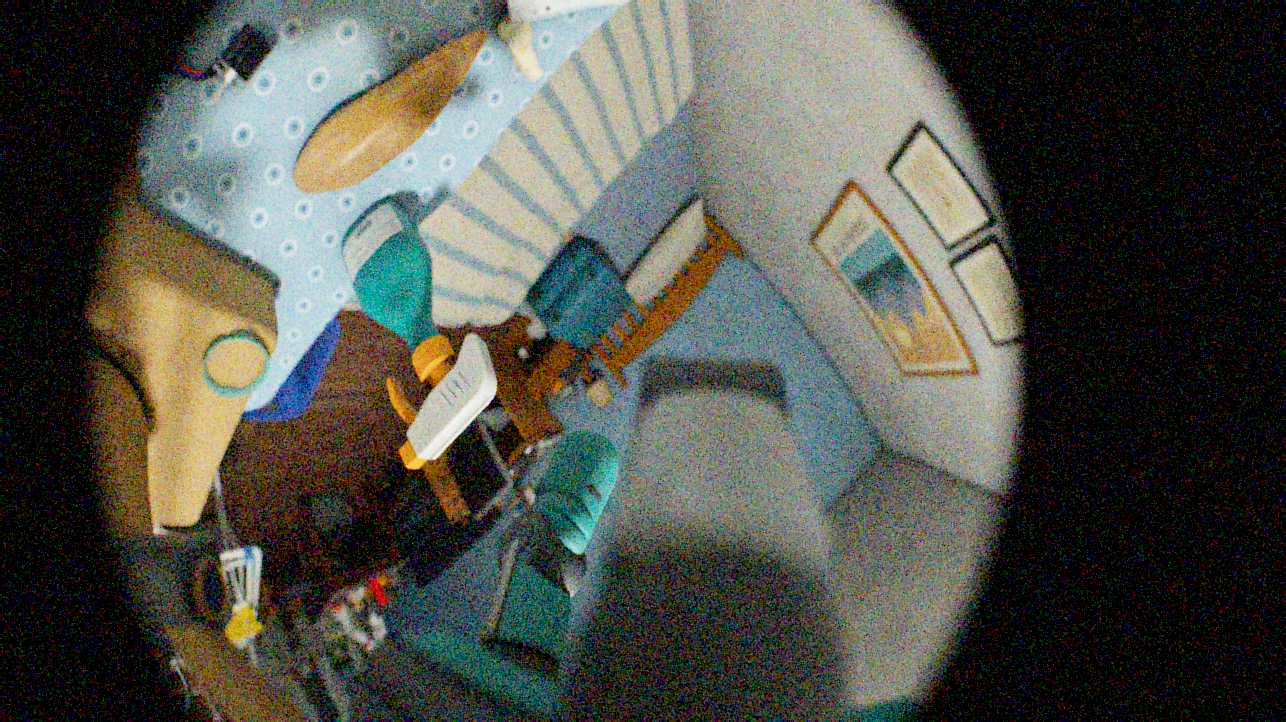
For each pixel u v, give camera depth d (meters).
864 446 1.584
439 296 0.927
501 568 0.096
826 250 1.061
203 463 0.215
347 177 0.201
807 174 0.865
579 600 2.536
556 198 0.950
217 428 0.212
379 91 0.183
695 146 1.486
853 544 1.217
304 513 1.934
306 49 0.134
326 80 0.163
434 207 0.335
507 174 0.766
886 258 0.712
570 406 2.610
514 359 2.460
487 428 2.238
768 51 0.589
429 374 0.235
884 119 0.405
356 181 0.213
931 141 0.304
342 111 0.176
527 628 0.075
